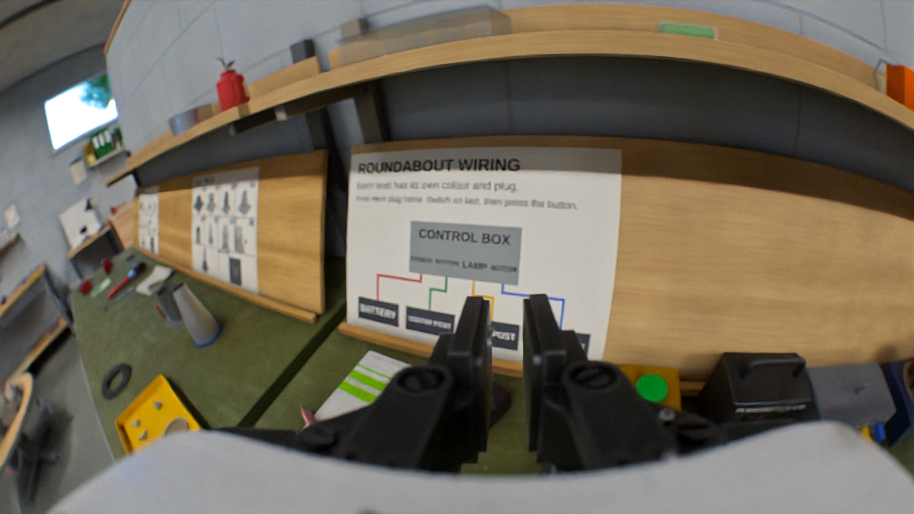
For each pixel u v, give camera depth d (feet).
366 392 1.380
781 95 0.870
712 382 0.922
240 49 1.810
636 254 1.211
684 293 1.133
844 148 0.765
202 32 1.836
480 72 1.421
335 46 1.587
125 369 1.465
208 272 2.525
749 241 1.002
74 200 6.820
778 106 0.903
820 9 0.516
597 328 1.284
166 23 1.914
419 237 1.588
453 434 0.185
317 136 1.858
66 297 6.282
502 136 1.402
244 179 2.181
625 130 1.310
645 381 0.974
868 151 0.664
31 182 4.540
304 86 0.993
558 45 0.674
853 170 0.772
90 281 2.798
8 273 3.511
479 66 1.406
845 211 0.746
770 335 0.956
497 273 1.446
